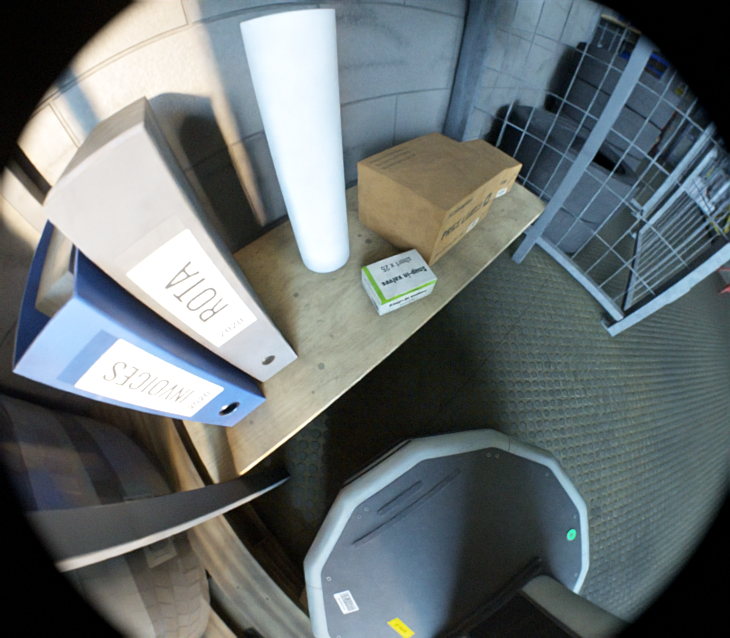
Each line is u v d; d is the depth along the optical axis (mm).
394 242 495
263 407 360
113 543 82
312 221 355
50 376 81
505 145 761
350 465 538
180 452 402
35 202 135
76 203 68
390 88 465
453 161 418
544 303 748
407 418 590
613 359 656
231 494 270
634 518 407
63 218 66
